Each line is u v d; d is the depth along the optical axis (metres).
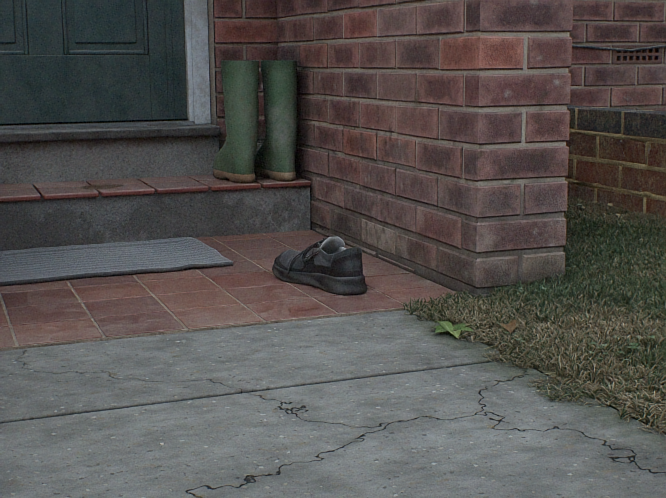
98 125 3.191
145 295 2.243
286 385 1.637
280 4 3.219
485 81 2.108
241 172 3.006
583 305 1.983
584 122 3.084
